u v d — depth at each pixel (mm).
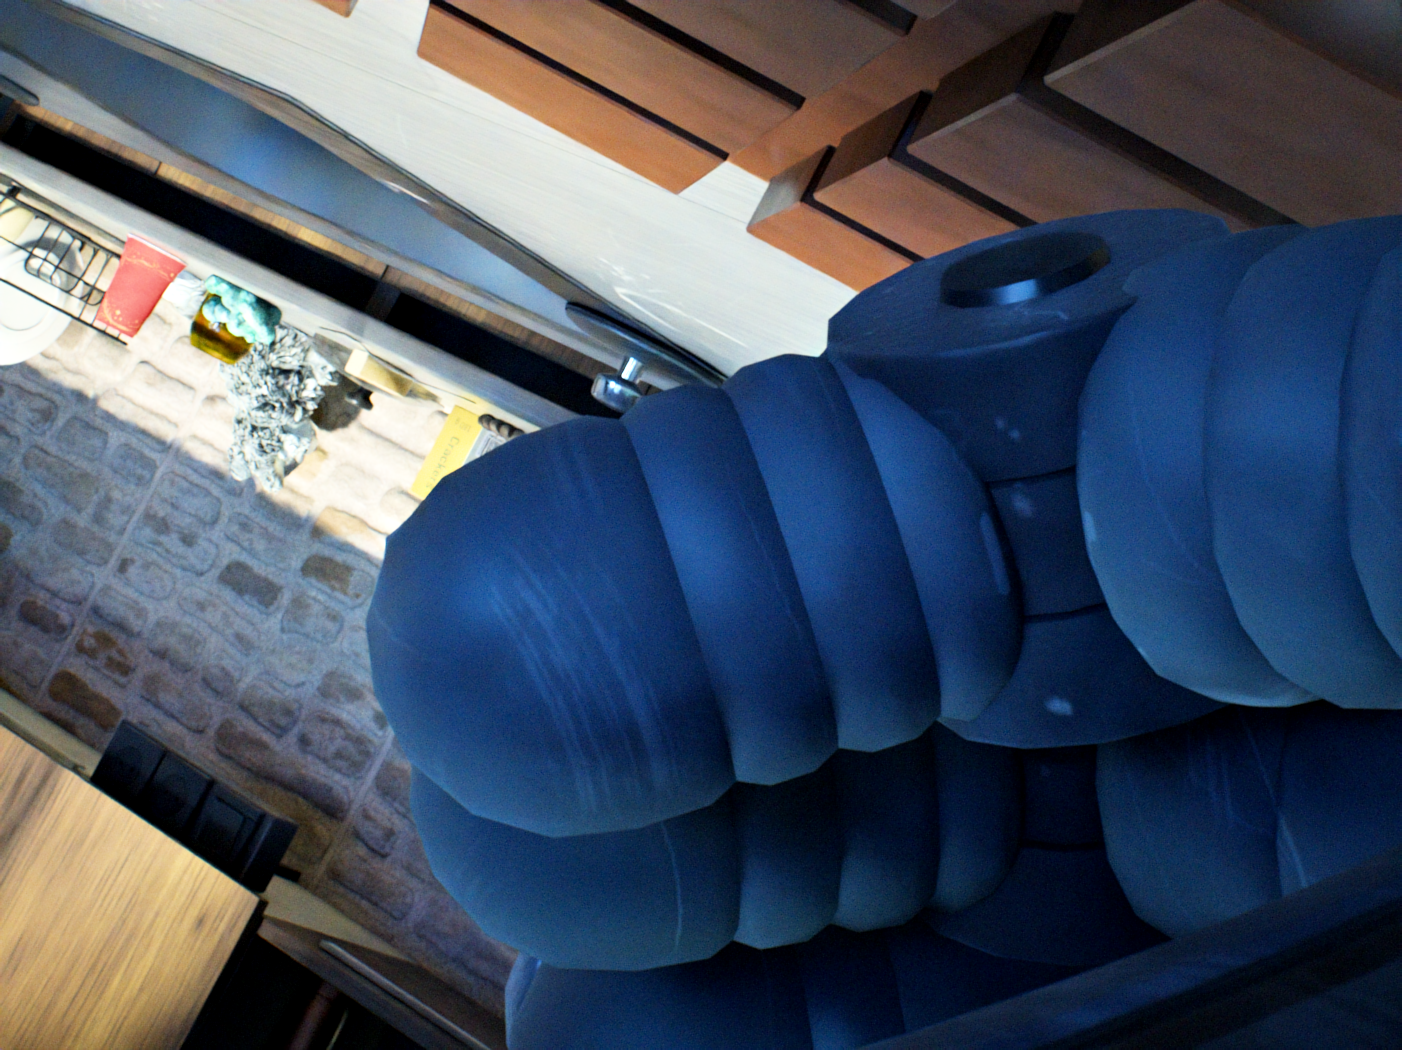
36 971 3731
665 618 89
